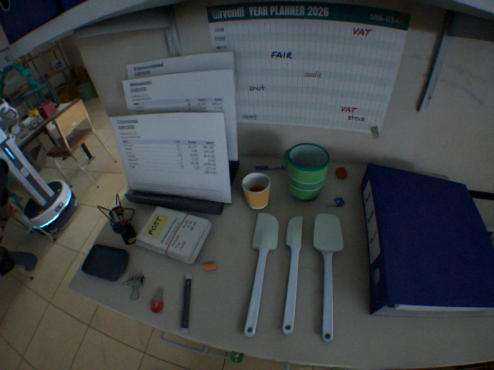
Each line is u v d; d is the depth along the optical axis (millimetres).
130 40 461
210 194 517
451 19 276
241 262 424
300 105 522
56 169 2358
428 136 487
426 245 334
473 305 251
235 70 488
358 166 584
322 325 325
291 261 407
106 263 430
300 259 418
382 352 284
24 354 921
